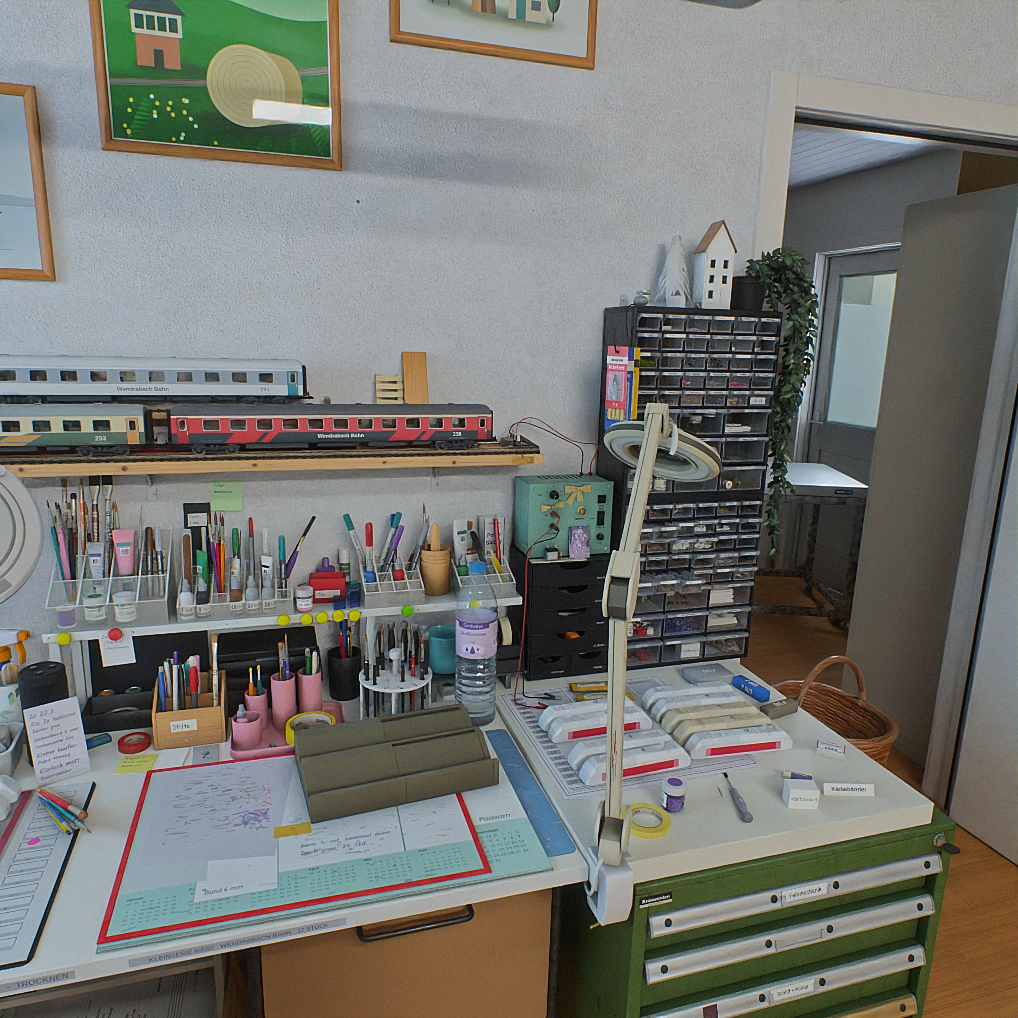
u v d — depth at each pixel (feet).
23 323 4.672
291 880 3.555
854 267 14.707
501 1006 4.418
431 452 5.120
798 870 4.055
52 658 4.610
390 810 4.095
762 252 5.728
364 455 4.986
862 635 10.041
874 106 5.988
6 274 4.550
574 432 5.910
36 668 4.424
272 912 3.363
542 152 5.364
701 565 5.862
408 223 5.205
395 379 5.335
